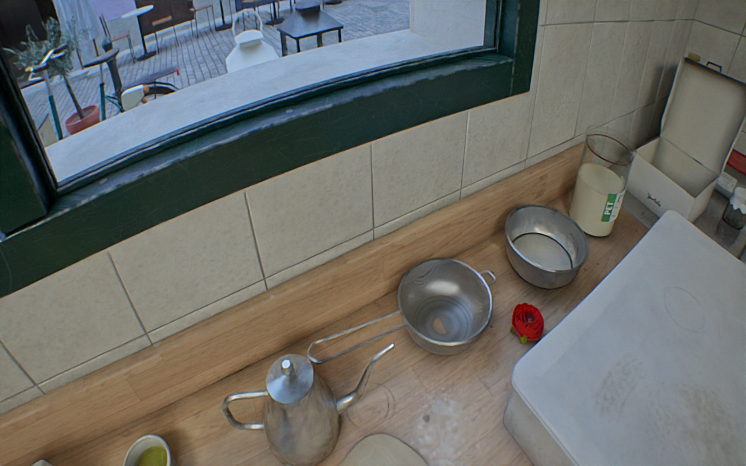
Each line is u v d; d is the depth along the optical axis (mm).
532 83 703
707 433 363
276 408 460
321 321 647
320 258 623
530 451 470
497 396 554
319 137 521
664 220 659
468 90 624
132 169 421
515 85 679
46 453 456
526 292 696
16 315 380
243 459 497
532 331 604
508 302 682
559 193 897
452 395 561
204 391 572
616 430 390
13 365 402
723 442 351
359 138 557
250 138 469
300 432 463
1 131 301
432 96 591
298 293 591
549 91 744
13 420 406
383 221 660
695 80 847
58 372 446
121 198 408
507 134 731
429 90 582
